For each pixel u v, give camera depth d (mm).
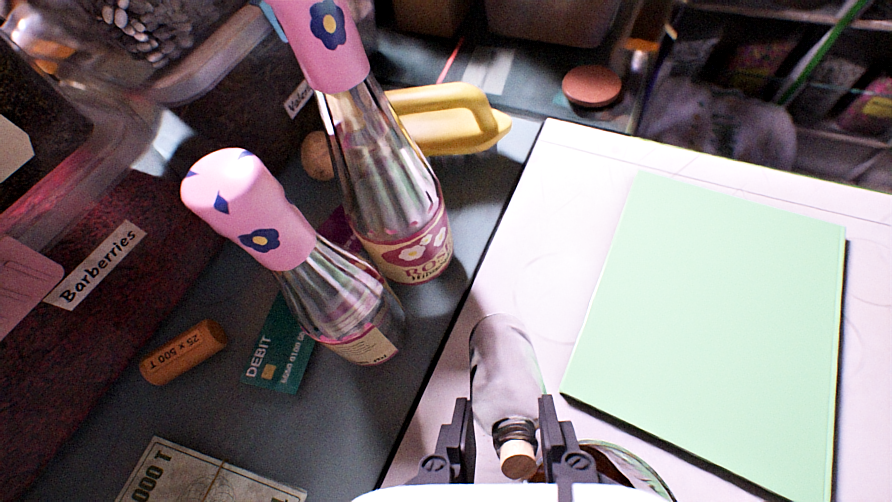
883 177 1347
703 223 353
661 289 327
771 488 257
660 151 410
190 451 310
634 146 417
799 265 326
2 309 240
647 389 292
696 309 316
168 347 325
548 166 415
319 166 402
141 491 300
